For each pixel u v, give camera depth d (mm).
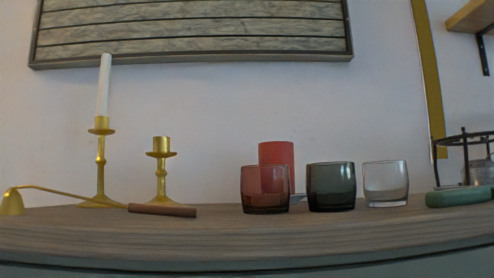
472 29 823
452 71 830
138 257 289
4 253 310
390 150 792
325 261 326
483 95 826
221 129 781
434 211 327
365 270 320
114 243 290
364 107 803
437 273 322
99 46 764
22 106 766
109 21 773
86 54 760
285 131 786
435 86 817
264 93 797
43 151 754
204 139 776
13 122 760
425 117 808
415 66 826
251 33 783
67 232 289
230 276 315
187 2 788
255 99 794
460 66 834
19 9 803
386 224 303
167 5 784
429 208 365
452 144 716
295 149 782
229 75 799
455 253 327
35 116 765
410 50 832
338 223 304
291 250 296
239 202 760
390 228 302
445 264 324
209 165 768
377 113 803
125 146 765
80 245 288
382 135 796
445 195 348
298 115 793
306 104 798
